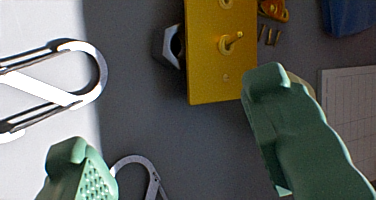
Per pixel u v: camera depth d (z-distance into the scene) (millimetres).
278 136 104
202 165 298
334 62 388
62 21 225
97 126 244
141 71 259
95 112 242
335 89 383
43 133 224
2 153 212
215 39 266
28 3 213
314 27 364
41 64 220
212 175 305
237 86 284
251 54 291
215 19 265
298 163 94
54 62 225
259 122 114
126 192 261
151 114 267
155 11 261
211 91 268
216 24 266
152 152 270
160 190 275
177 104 279
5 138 206
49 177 136
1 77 202
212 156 303
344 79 390
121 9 247
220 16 267
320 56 374
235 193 322
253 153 330
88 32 235
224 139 309
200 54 259
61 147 138
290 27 344
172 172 282
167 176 279
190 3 250
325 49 378
